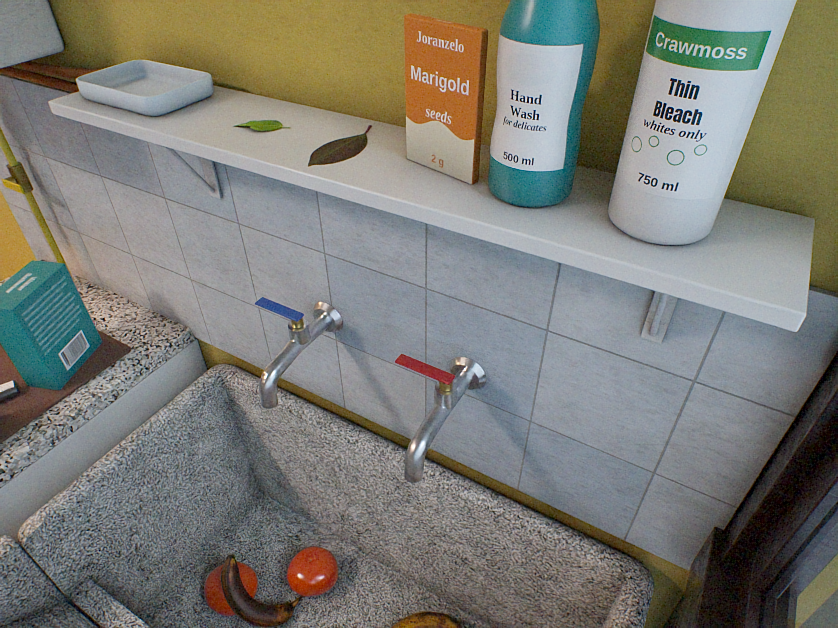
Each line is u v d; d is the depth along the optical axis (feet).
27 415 2.893
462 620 3.338
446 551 3.054
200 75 2.071
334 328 2.608
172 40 2.188
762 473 1.876
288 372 3.112
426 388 2.550
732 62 1.012
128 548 3.076
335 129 1.816
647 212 1.235
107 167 2.895
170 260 3.093
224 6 1.967
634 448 2.100
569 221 1.362
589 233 1.319
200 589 3.489
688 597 2.104
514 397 2.282
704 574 1.978
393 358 2.551
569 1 1.132
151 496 3.103
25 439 2.792
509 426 2.400
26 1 2.341
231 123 1.863
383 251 2.202
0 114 3.164
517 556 2.707
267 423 3.314
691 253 1.252
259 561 3.624
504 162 1.361
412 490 2.872
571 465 2.335
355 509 3.352
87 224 3.364
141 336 3.377
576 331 1.936
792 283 1.164
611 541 2.522
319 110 1.948
